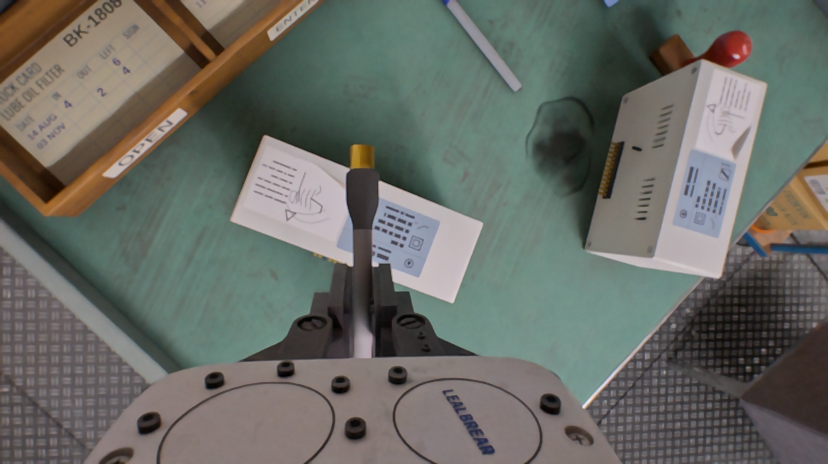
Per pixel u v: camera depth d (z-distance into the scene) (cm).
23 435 114.0
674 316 143.5
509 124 38.1
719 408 146.5
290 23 34.0
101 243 33.1
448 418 8.5
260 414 8.4
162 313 33.8
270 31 32.6
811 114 42.9
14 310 113.5
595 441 8.4
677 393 144.0
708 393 145.8
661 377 143.0
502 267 38.1
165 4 30.6
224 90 34.4
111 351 117.2
